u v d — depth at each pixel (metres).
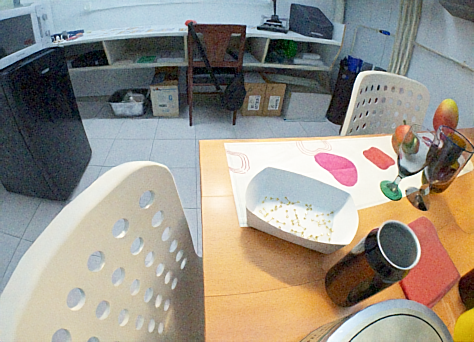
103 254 0.197
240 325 0.165
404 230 0.133
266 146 0.443
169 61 1.663
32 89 0.839
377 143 0.428
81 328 0.133
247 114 2.001
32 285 0.111
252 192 0.307
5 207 1.032
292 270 0.217
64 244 0.153
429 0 0.726
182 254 0.382
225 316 0.176
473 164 0.287
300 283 0.199
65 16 1.825
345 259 0.167
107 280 0.193
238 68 1.569
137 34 1.436
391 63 1.178
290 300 0.182
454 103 0.368
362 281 0.129
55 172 1.022
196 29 1.368
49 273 0.130
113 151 1.578
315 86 1.887
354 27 1.630
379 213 0.263
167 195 0.300
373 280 0.118
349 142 0.440
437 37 0.745
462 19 0.513
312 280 0.199
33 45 0.909
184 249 0.387
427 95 0.540
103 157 1.516
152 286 0.277
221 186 0.354
